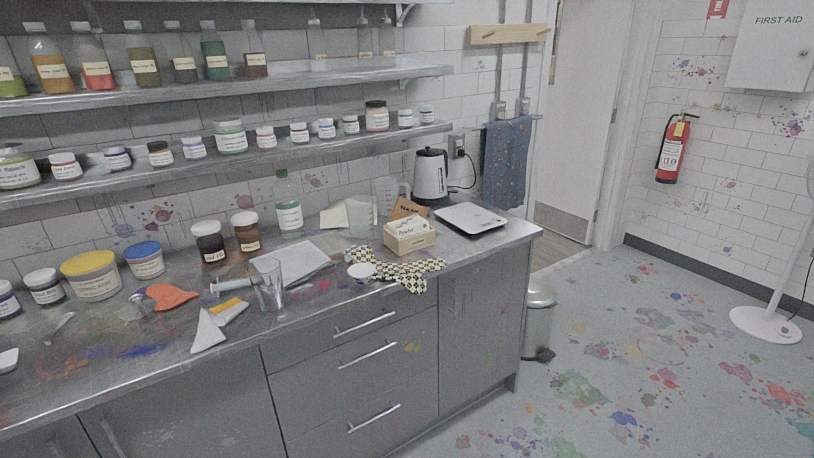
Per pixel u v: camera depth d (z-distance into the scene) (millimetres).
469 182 2098
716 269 2711
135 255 1224
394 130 1549
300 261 1337
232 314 1072
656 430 1743
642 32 2492
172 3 1196
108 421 936
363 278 1172
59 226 1239
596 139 2897
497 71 1935
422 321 1395
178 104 1291
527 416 1824
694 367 2057
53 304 1163
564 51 2917
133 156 1273
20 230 1193
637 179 3007
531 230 1504
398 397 1474
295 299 1152
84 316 1108
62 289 1179
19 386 888
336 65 1510
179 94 1116
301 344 1153
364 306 1229
